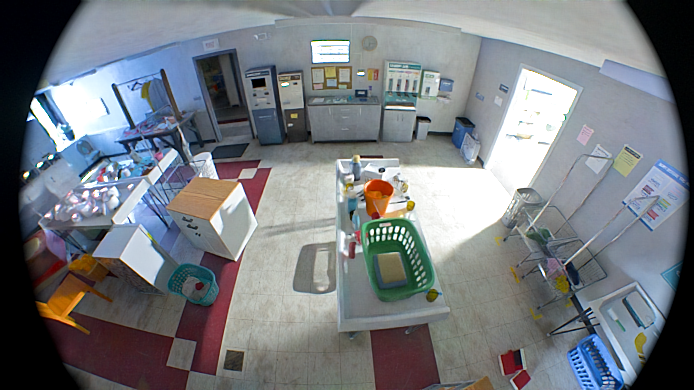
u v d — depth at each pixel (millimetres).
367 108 4063
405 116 4314
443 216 3098
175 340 1658
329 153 4298
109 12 302
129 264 1531
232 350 1694
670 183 966
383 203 1813
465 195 3453
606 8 228
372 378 1603
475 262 2506
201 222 2016
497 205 3283
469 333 1865
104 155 4434
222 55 5423
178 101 3910
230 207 2269
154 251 1916
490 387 826
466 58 3789
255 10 418
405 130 4540
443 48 3669
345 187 2276
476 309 2053
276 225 2923
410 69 3698
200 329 1797
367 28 3410
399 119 4357
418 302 1390
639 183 1241
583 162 1889
